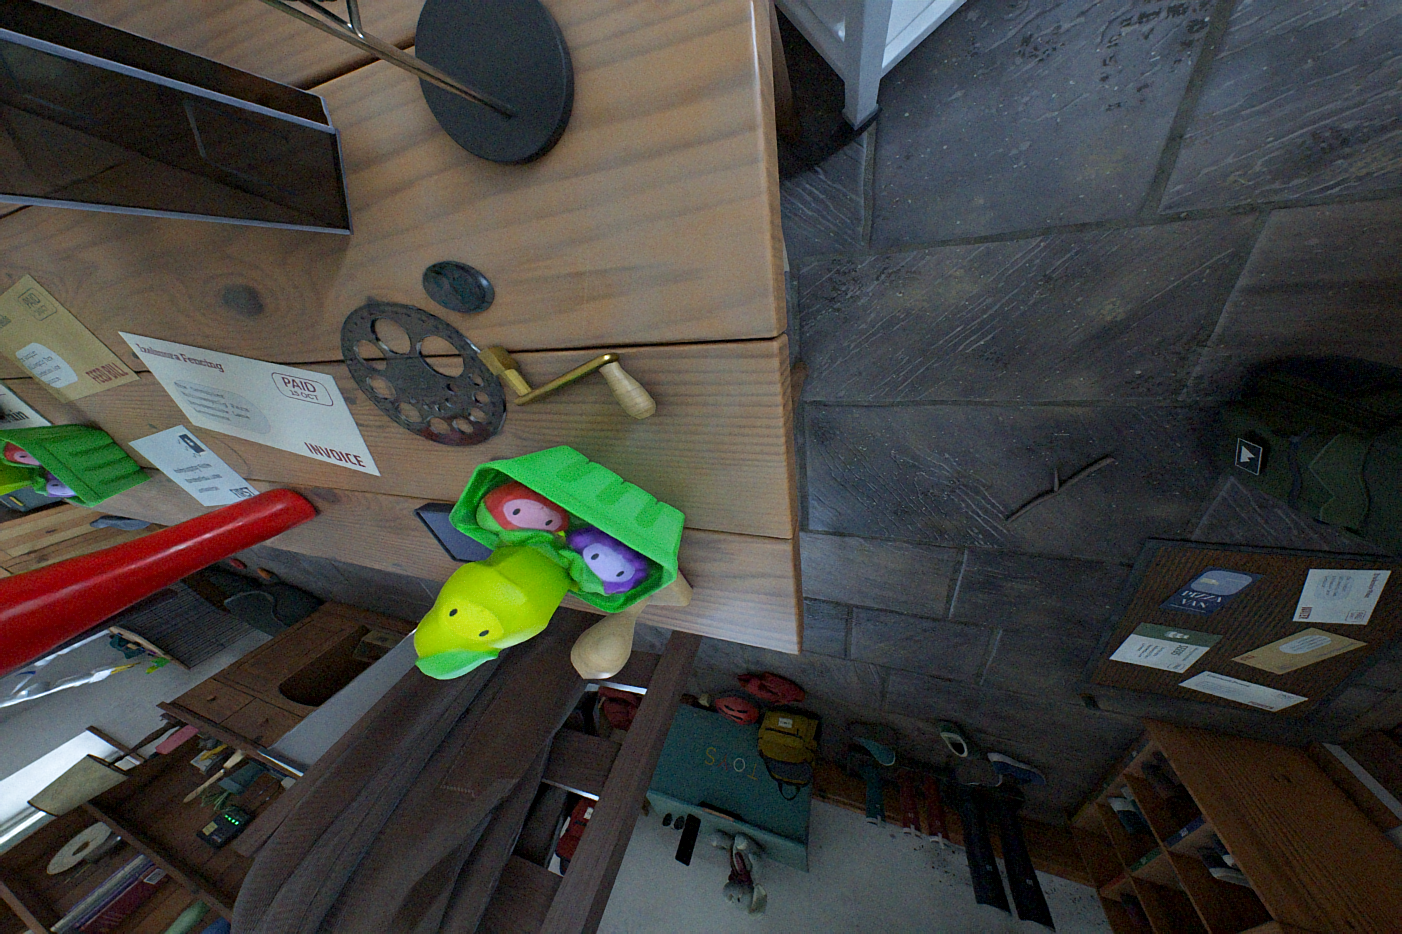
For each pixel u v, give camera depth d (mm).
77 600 243
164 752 2047
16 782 2309
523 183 147
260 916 307
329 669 2526
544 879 338
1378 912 808
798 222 754
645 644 1877
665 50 114
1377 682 916
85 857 1774
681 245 142
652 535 186
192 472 399
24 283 293
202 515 309
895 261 742
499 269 170
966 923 1460
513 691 425
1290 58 500
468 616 151
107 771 1951
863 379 881
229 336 255
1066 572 998
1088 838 1499
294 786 433
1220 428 736
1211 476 784
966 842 1499
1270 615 897
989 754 1514
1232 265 617
